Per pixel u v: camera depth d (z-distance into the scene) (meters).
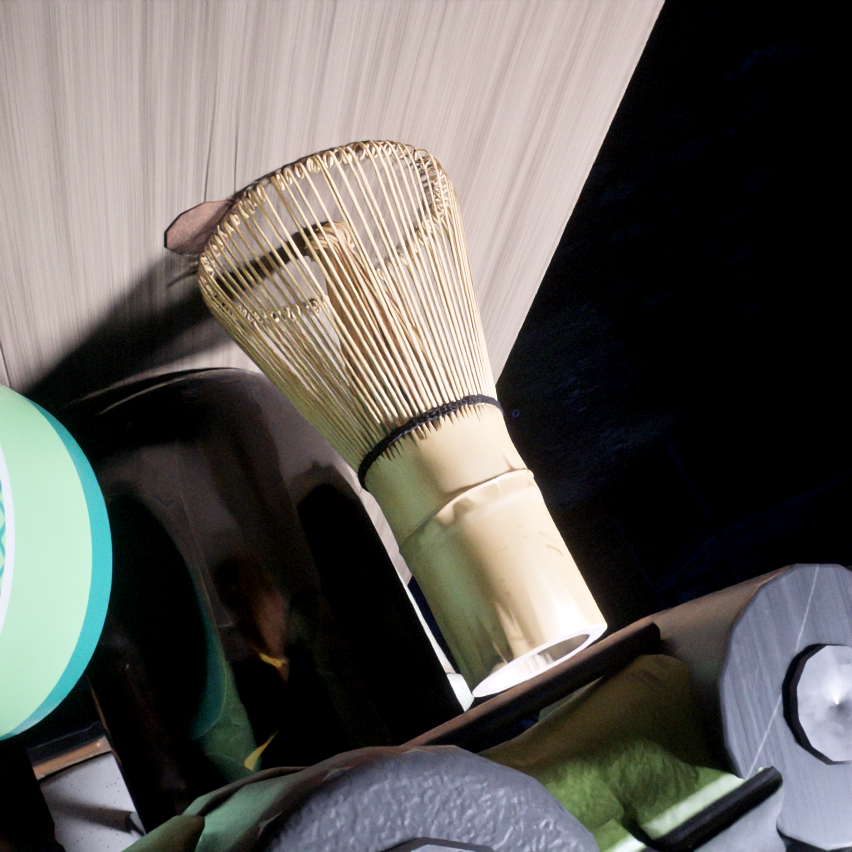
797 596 0.074
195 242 0.265
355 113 0.254
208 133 0.237
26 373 0.280
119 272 0.264
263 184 0.261
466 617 0.240
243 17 0.213
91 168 0.230
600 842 0.065
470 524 0.243
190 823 0.061
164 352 0.301
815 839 0.069
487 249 0.332
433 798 0.058
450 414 0.252
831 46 1.953
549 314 2.389
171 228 0.258
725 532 3.318
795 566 0.074
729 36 1.798
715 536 3.334
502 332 0.382
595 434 3.162
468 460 0.249
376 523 0.483
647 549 4.660
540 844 0.059
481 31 0.248
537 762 0.068
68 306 0.265
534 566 0.241
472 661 0.240
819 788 0.070
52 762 0.497
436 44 0.245
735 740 0.069
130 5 0.198
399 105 0.258
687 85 1.872
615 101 0.295
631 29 0.270
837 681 0.072
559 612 0.237
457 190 0.299
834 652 0.073
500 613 0.237
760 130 2.108
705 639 0.073
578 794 0.067
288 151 0.255
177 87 0.221
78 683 0.490
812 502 3.653
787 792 0.069
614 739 0.070
